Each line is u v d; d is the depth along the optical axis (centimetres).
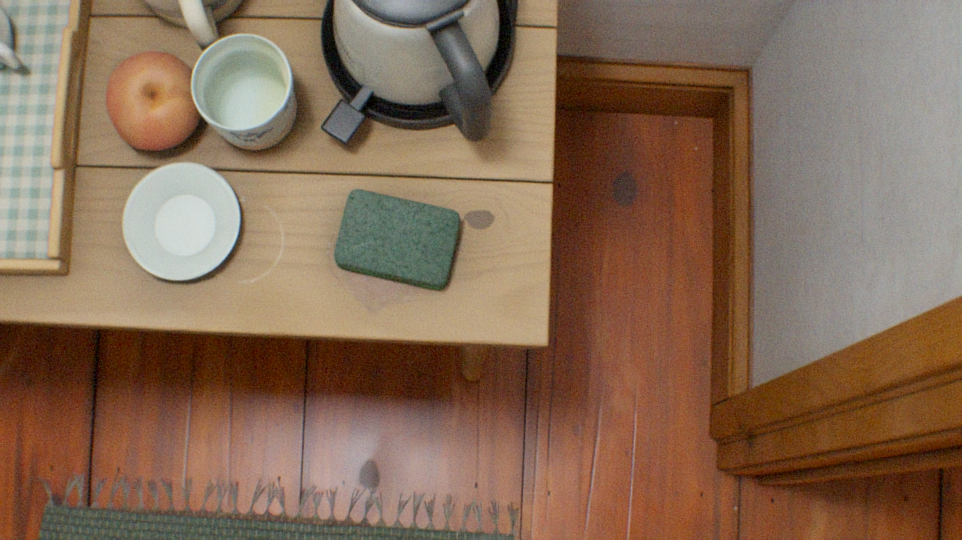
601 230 183.5
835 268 128.4
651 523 177.0
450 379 179.8
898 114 109.6
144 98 106.0
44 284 110.5
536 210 112.1
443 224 109.1
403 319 110.4
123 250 111.0
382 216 109.1
